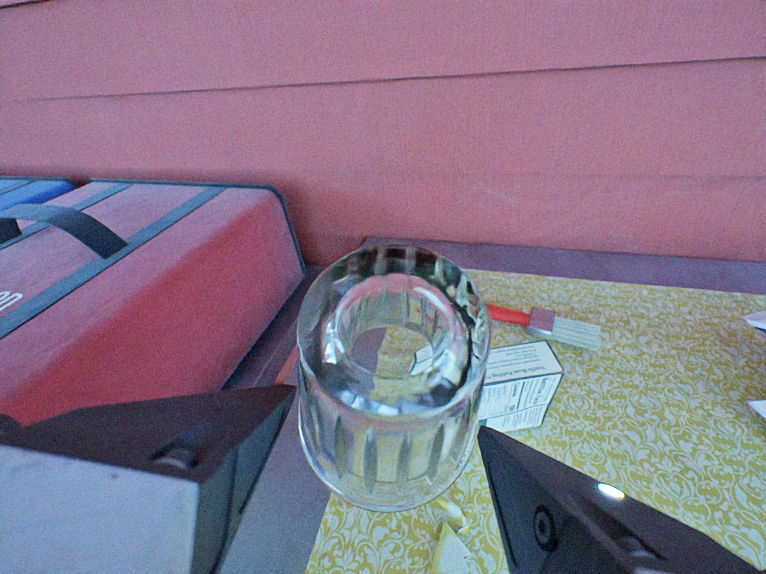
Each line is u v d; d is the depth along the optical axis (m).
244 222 0.474
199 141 0.583
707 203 0.446
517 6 0.368
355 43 0.428
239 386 0.476
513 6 0.369
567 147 0.442
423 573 0.240
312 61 0.453
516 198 0.507
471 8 0.379
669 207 0.460
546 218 0.512
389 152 0.507
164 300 0.363
